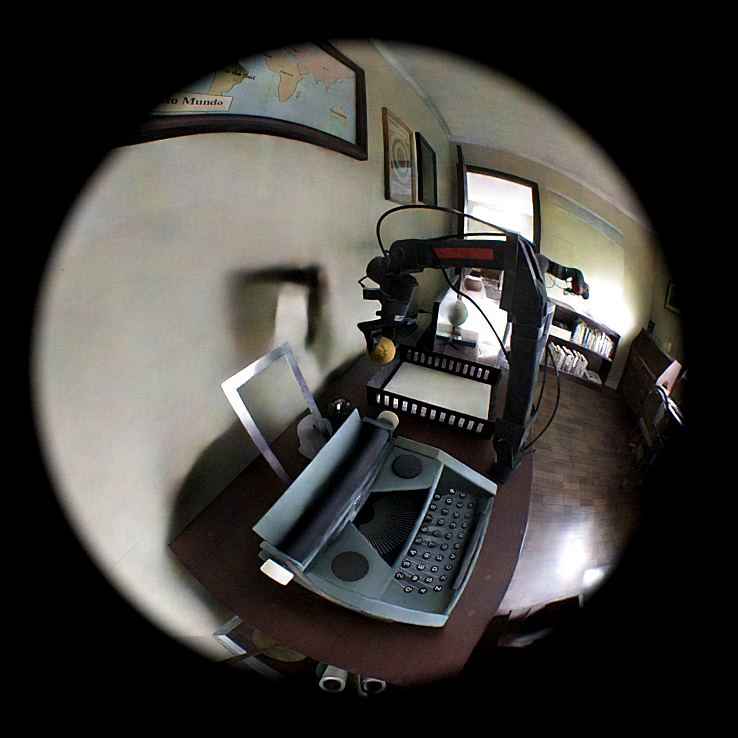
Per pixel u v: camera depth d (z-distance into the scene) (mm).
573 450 1222
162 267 232
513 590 507
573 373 1951
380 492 365
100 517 101
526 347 303
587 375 1890
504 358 2130
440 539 311
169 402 297
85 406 133
